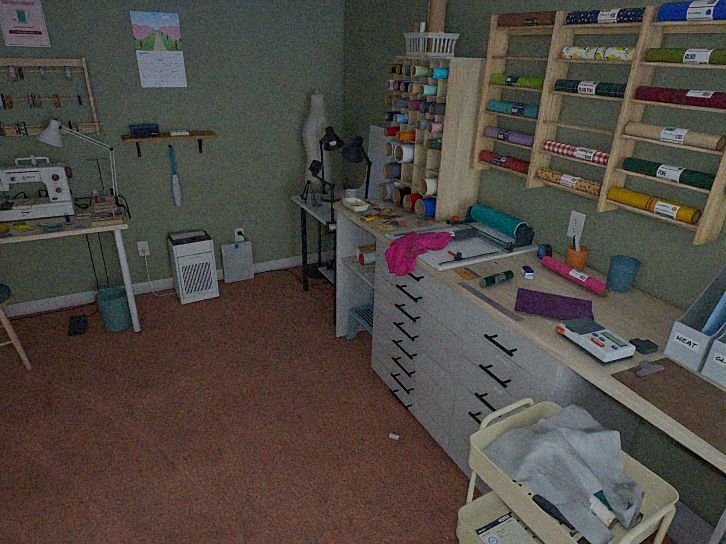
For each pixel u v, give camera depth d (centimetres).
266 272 398.9
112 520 189.0
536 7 202.1
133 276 353.2
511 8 213.9
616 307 169.9
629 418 186.1
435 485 208.3
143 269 354.5
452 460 221.3
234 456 220.0
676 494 114.6
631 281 178.5
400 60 256.1
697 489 177.1
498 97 227.8
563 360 142.5
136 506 195.0
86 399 252.1
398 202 271.4
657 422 119.1
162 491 201.8
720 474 168.8
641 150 173.3
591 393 164.0
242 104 341.0
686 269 166.7
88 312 332.6
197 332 313.4
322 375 275.9
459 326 189.8
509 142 217.1
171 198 343.9
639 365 137.9
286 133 363.9
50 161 301.5
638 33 165.4
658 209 161.9
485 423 132.3
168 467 213.3
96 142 309.0
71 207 285.3
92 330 312.2
